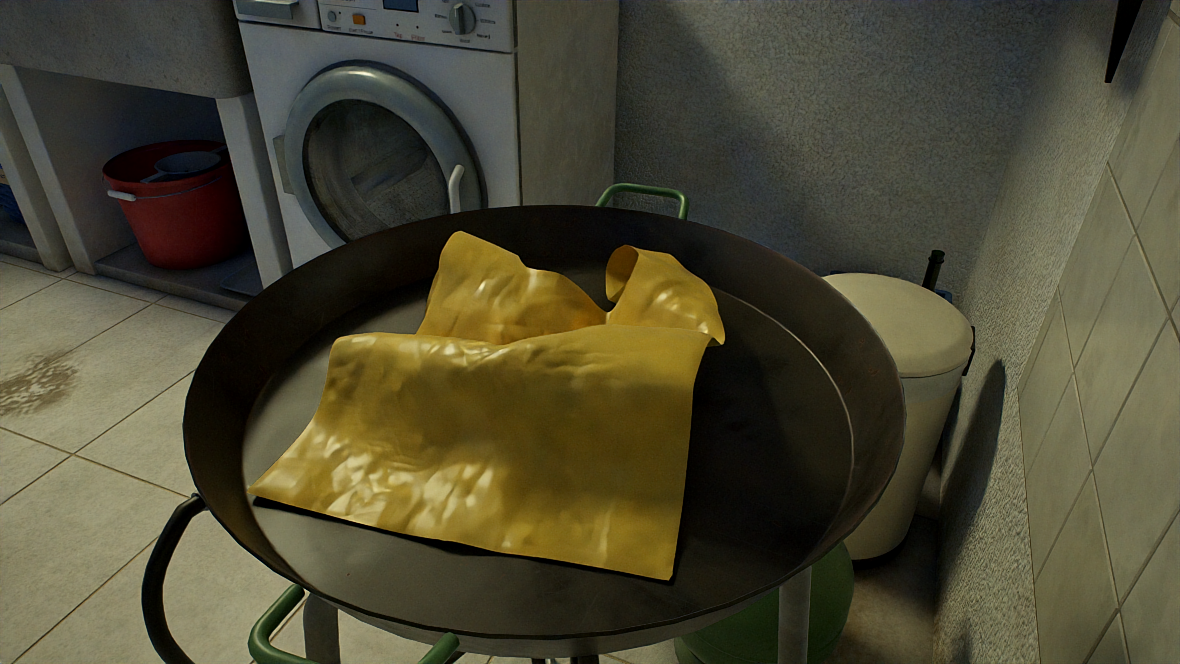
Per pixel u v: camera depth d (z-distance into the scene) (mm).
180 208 2016
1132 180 747
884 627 1245
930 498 1486
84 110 2042
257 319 584
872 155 1746
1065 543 690
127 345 1890
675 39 1784
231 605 1268
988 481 1110
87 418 1659
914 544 1390
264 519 462
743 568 435
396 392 513
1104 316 732
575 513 462
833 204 1838
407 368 510
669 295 601
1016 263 1293
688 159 1921
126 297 2079
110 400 1711
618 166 2005
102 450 1575
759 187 1886
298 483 479
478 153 1469
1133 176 747
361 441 512
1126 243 720
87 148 2072
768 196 1890
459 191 1476
